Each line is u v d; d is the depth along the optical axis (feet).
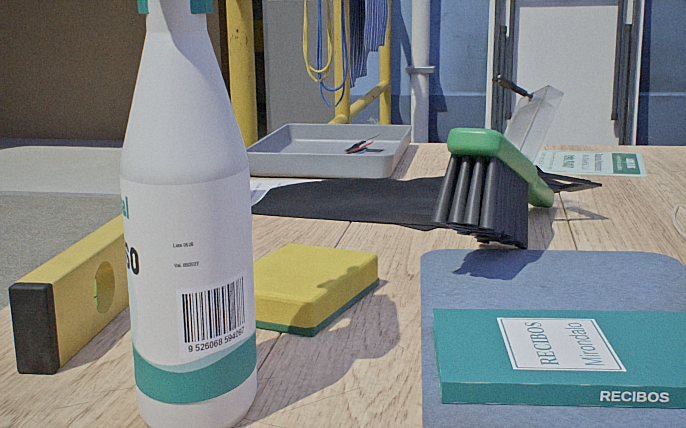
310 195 2.914
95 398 1.518
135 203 1.281
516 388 1.436
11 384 1.580
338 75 8.659
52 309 1.599
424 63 11.949
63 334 1.645
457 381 1.440
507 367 1.492
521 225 2.239
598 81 11.610
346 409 1.462
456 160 2.048
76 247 1.814
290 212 2.764
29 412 1.473
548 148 3.864
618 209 2.774
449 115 12.315
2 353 1.717
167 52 1.270
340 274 1.901
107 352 1.712
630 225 2.585
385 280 2.115
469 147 2.001
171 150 1.253
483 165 2.050
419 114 12.115
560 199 2.945
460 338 1.618
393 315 1.884
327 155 3.233
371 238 2.480
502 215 2.077
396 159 3.348
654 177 3.237
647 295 1.957
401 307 1.932
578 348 1.567
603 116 11.659
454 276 2.099
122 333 1.806
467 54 12.092
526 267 2.161
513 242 2.275
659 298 1.937
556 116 11.758
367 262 2.004
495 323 1.690
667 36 11.617
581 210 2.768
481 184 2.040
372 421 1.421
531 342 1.595
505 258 2.236
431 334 1.744
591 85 11.631
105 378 1.596
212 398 1.351
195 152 1.263
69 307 1.667
